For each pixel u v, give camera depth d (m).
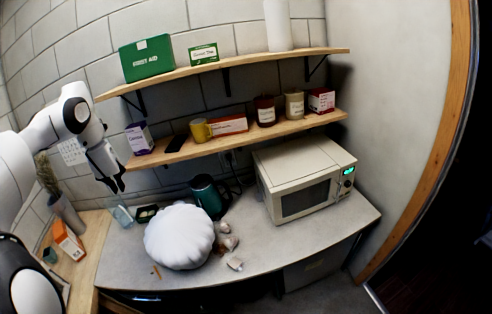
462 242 0.795
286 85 0.959
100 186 0.840
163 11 0.646
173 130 0.873
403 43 0.485
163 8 0.640
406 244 1.127
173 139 0.801
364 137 0.831
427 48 0.397
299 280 0.934
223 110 0.913
